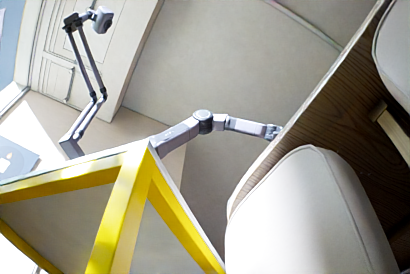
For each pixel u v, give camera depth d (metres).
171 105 3.640
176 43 3.113
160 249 0.565
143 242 0.551
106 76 2.902
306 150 0.379
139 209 0.320
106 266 0.233
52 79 2.919
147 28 2.706
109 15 0.825
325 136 0.428
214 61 3.240
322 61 3.138
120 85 2.970
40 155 2.389
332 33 2.898
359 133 0.421
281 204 0.381
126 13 2.462
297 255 0.308
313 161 0.354
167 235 0.527
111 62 2.797
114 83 2.955
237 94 3.502
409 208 0.554
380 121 0.362
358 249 0.233
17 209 0.528
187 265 0.607
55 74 2.879
